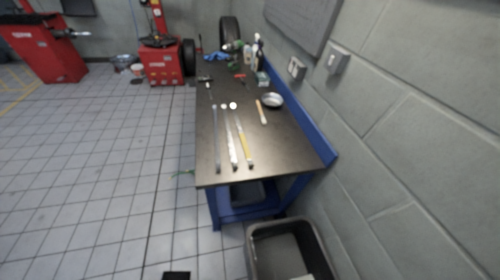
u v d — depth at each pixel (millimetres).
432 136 416
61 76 2614
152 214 1417
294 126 988
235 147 844
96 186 1552
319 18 735
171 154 1868
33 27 2128
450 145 385
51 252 1188
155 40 2471
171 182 1632
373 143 572
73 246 1222
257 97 1182
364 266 656
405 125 472
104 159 1762
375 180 577
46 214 1357
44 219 1331
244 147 834
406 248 498
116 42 3128
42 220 1325
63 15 2710
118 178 1625
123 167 1711
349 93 650
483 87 331
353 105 637
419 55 426
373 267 616
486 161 336
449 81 378
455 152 378
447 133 389
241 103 1117
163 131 2109
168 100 2582
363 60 582
